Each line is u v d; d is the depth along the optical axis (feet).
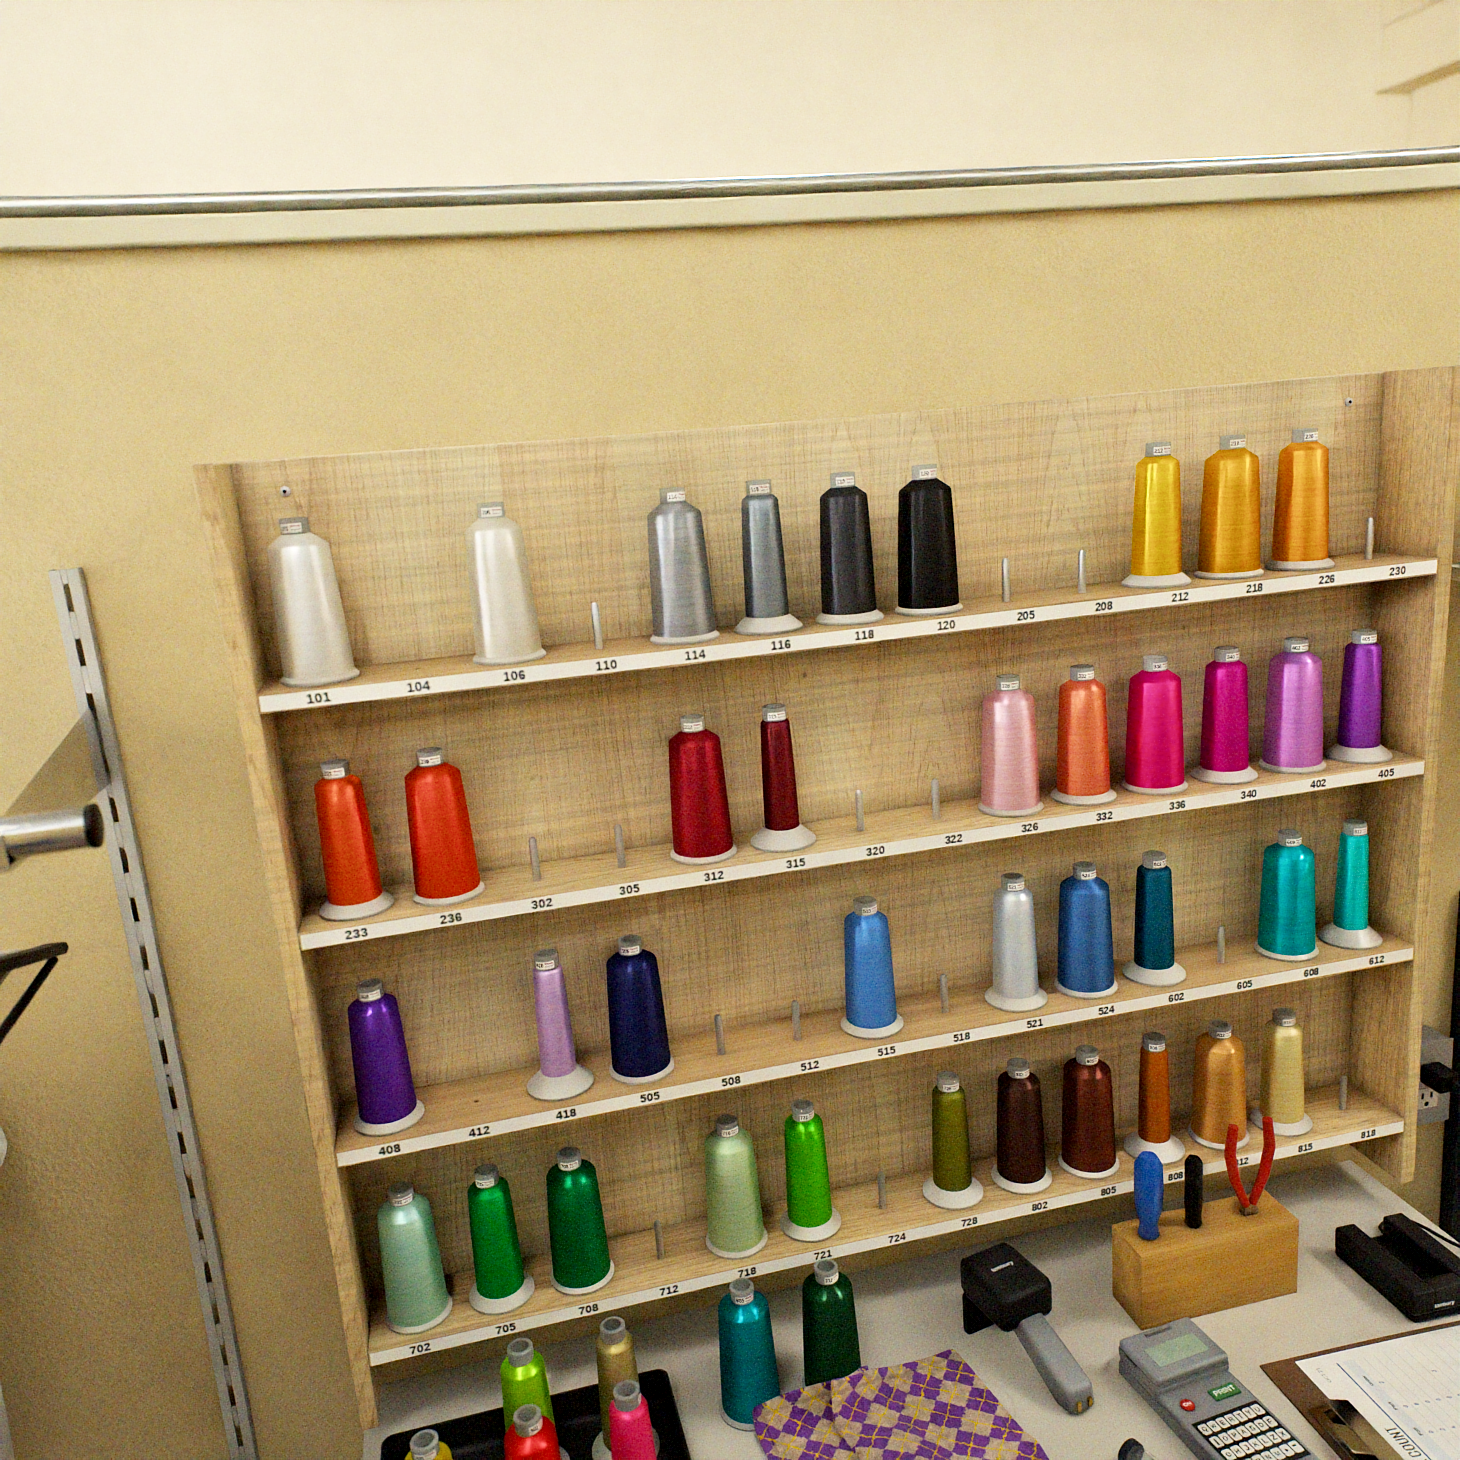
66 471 3.668
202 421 3.722
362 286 3.743
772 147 15.444
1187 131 16.650
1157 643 4.580
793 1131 4.426
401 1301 4.161
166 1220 4.237
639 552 4.052
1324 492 4.321
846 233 4.045
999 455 4.273
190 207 3.585
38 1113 4.058
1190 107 16.588
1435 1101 5.268
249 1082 4.199
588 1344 4.662
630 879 3.975
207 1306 4.282
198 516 3.776
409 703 3.986
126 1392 4.339
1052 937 4.755
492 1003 4.278
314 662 3.632
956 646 4.394
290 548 3.563
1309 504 4.317
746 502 3.898
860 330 4.124
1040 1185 4.665
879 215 4.010
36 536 3.687
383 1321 4.251
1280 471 4.368
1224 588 4.238
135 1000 4.050
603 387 3.969
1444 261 4.575
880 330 4.140
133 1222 4.212
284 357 3.736
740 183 3.920
